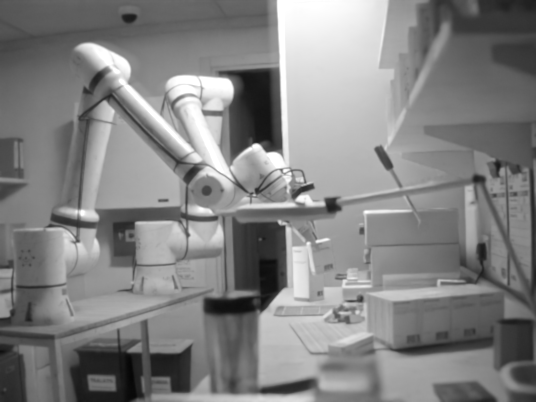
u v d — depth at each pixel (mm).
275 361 1293
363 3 2440
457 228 2004
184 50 3907
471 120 1326
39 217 4040
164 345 3629
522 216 1479
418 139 1712
